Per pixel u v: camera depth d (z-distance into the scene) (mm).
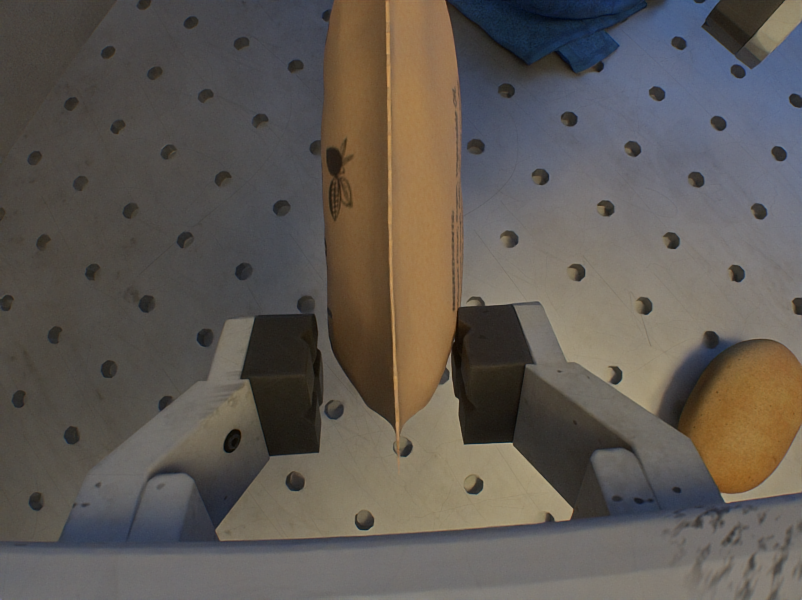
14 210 394
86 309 375
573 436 76
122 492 61
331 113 84
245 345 84
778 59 399
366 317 76
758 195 376
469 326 88
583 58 394
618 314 362
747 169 381
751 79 396
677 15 409
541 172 391
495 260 373
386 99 65
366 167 74
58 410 361
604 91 397
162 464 66
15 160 402
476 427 88
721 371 312
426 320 79
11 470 353
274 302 372
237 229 383
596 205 378
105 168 397
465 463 346
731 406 299
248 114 402
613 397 74
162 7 426
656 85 396
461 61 405
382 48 68
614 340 359
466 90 400
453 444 349
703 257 368
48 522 346
